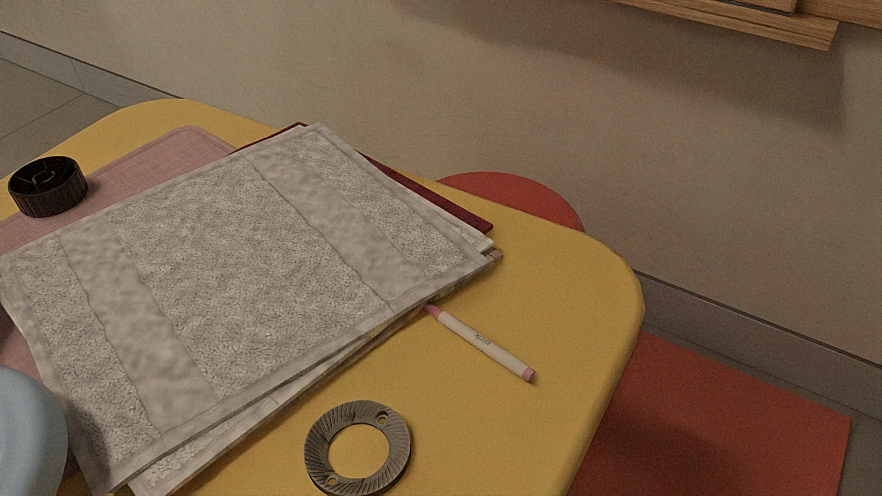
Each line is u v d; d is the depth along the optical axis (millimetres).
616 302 438
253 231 469
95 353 390
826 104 719
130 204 495
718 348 1022
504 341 416
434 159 1128
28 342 398
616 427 928
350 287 431
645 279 1019
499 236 489
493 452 359
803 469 871
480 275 459
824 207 794
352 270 442
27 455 299
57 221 508
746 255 900
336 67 1121
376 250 455
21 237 495
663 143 866
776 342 951
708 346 1031
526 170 1029
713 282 960
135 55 1455
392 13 982
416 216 482
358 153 543
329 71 1137
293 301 420
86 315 413
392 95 1089
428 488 345
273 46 1178
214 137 590
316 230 469
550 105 929
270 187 507
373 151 1204
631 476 872
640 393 969
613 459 892
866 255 800
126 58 1485
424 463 355
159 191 506
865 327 862
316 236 464
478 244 466
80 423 357
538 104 939
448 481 347
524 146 1001
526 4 851
